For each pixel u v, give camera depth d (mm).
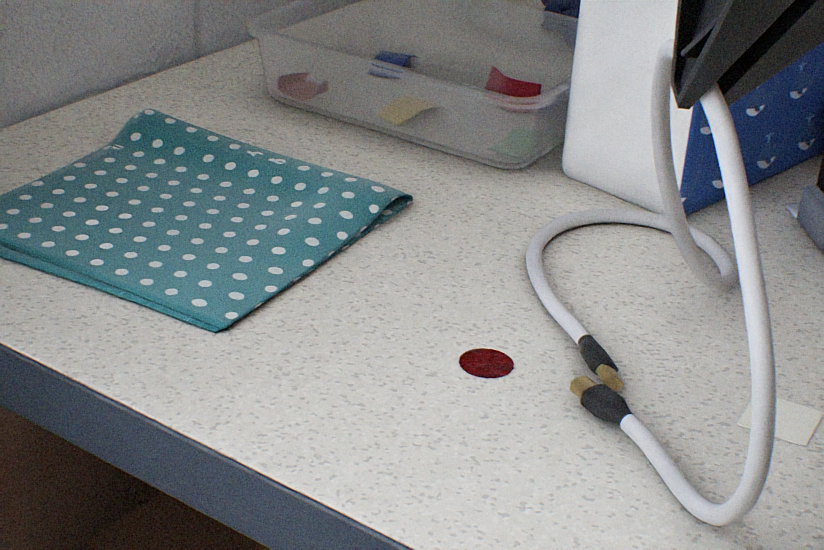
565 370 650
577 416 617
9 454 923
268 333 663
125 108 894
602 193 823
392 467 577
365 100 930
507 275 728
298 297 695
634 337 680
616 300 711
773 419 489
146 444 603
